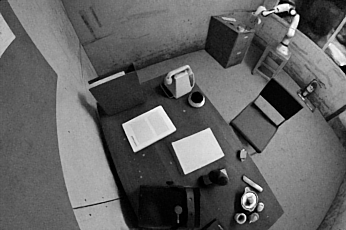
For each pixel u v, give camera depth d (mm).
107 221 424
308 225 981
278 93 1039
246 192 653
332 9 3030
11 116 185
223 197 686
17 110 210
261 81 2136
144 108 962
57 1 704
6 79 184
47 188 219
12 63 210
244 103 1889
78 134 582
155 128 865
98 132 904
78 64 993
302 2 3133
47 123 329
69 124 528
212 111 962
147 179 735
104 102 787
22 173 167
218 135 875
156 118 899
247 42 1870
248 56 2474
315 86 1678
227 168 770
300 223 1022
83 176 453
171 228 500
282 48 1578
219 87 2017
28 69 284
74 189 354
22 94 241
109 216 462
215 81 2075
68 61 763
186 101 998
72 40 985
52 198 217
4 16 157
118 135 859
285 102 1015
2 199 95
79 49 1172
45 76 387
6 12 162
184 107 973
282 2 3499
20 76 241
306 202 1150
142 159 791
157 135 843
